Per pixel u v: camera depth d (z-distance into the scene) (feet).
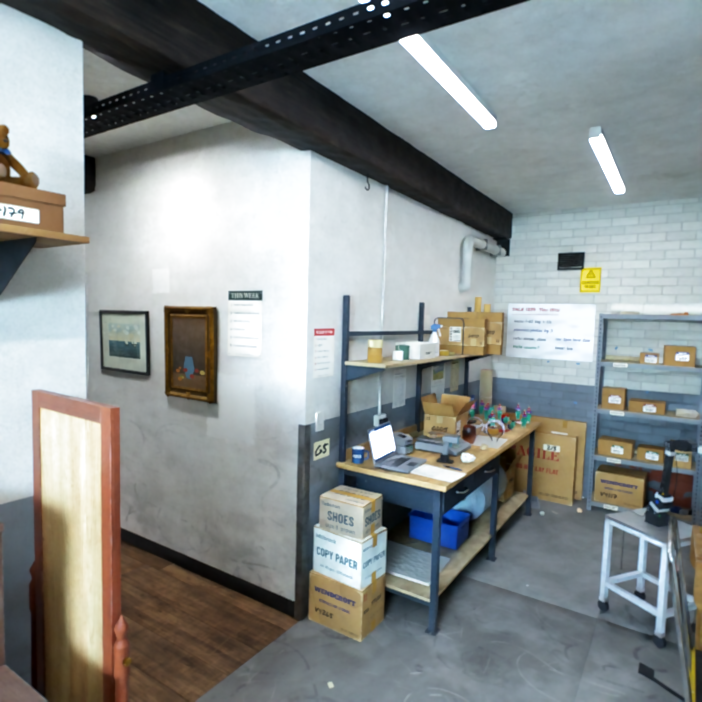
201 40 6.487
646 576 10.880
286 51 5.394
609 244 16.783
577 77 8.128
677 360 15.043
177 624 9.762
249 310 10.373
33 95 5.389
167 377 11.757
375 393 11.936
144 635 9.402
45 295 5.621
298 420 9.813
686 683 6.688
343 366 10.564
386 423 11.174
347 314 10.472
